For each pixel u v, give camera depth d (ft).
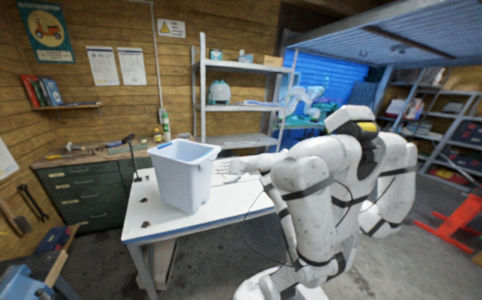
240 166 2.359
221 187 3.764
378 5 4.631
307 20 5.770
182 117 6.062
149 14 4.356
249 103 5.292
